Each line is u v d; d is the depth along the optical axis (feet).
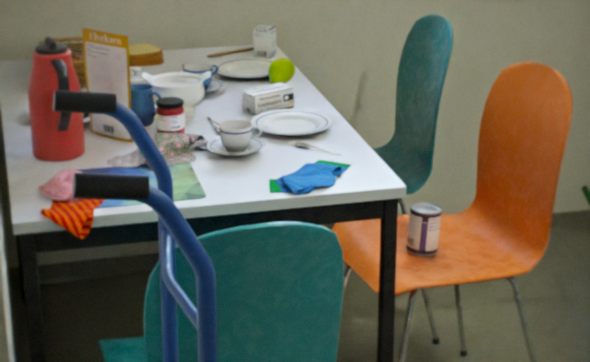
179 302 5.555
